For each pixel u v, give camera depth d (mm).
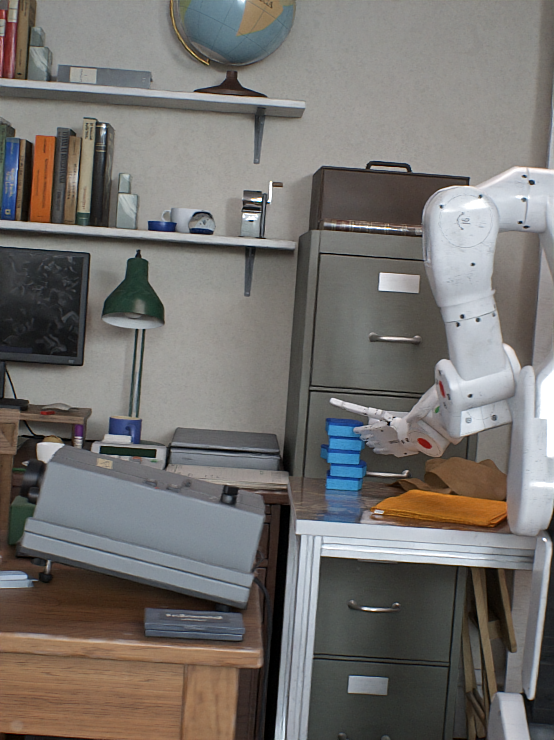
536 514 2379
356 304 3502
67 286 3904
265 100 3888
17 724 1764
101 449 3573
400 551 2746
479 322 2454
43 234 4130
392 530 2725
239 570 1890
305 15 4114
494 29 4131
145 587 2021
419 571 3544
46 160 3891
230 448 3718
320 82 4126
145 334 4155
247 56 3904
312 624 2743
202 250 4145
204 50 3916
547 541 2432
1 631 1729
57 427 4163
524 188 2424
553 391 2405
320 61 4123
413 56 4129
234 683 1762
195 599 1970
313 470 3522
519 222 2443
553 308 3985
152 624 1749
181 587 1880
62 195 3909
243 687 3498
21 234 4128
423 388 3518
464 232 2410
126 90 3876
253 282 4155
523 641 4037
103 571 1875
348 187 3758
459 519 2799
